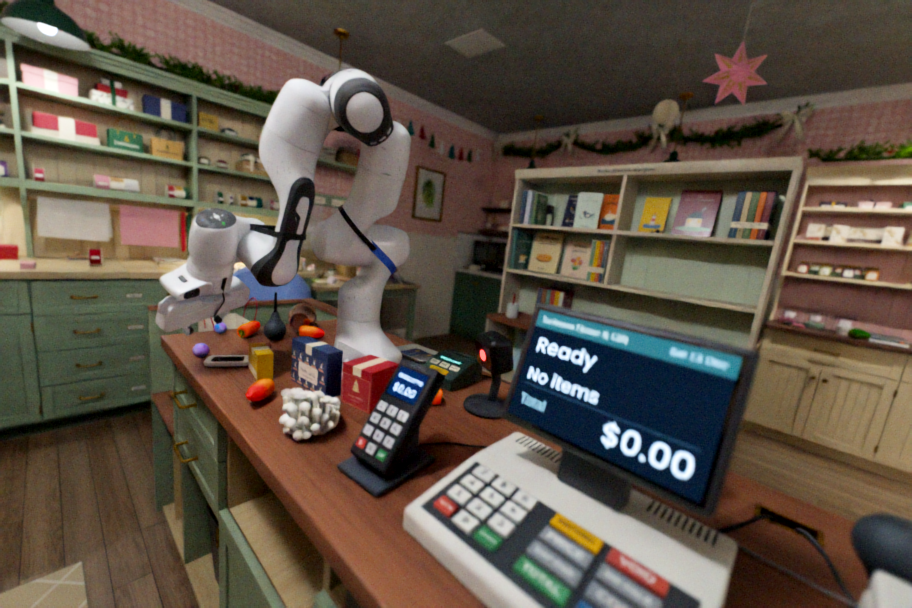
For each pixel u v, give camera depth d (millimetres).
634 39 2486
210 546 1332
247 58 2865
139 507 1640
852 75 2631
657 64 2772
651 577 386
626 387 461
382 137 760
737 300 1752
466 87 3579
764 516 569
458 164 4682
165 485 1513
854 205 2893
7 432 1978
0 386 1877
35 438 2022
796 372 2856
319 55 3188
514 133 4870
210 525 1185
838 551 533
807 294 3103
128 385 2247
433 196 4475
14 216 2188
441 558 439
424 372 612
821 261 3035
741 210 1607
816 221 3041
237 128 2898
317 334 1224
